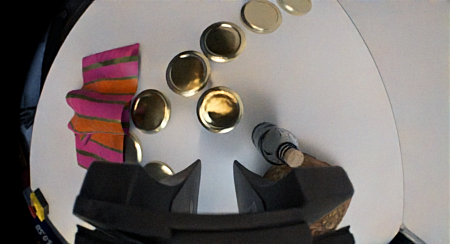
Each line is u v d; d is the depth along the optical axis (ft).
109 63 0.406
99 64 0.386
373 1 0.438
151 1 0.420
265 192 0.208
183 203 0.238
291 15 0.608
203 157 0.695
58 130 0.396
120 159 0.548
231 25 0.541
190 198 0.299
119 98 0.464
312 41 0.668
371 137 0.922
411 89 0.645
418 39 0.379
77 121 0.349
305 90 0.727
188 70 0.556
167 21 0.487
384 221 1.370
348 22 0.676
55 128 0.381
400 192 1.304
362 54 0.751
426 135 0.705
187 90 0.576
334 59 0.720
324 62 0.712
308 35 0.655
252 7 0.534
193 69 0.560
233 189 0.770
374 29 0.593
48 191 0.388
